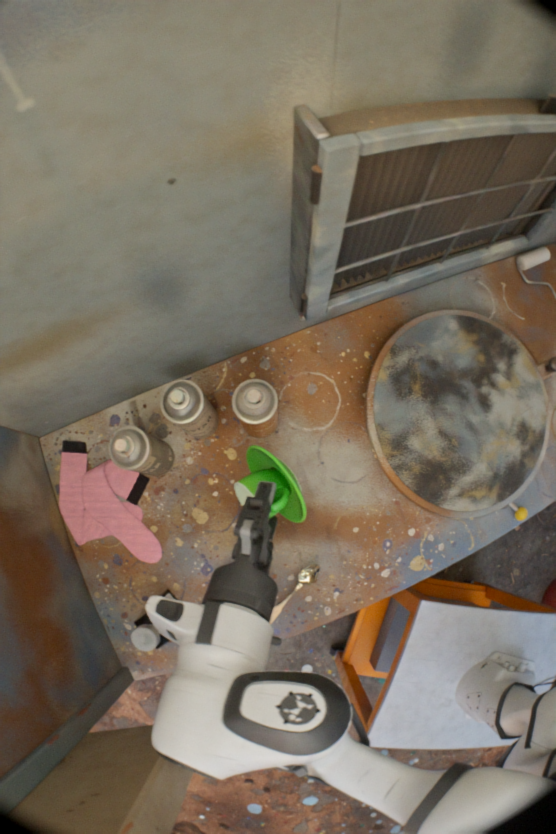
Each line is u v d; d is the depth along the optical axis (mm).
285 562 769
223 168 363
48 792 291
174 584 767
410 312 855
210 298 601
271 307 709
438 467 715
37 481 763
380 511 779
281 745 281
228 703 315
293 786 1332
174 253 466
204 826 1277
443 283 866
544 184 517
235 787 1340
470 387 740
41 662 503
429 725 758
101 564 779
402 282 632
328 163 314
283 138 349
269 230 493
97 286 462
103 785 315
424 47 263
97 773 346
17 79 186
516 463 707
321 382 833
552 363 712
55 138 252
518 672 706
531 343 831
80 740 455
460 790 228
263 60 252
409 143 312
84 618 699
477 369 747
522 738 471
